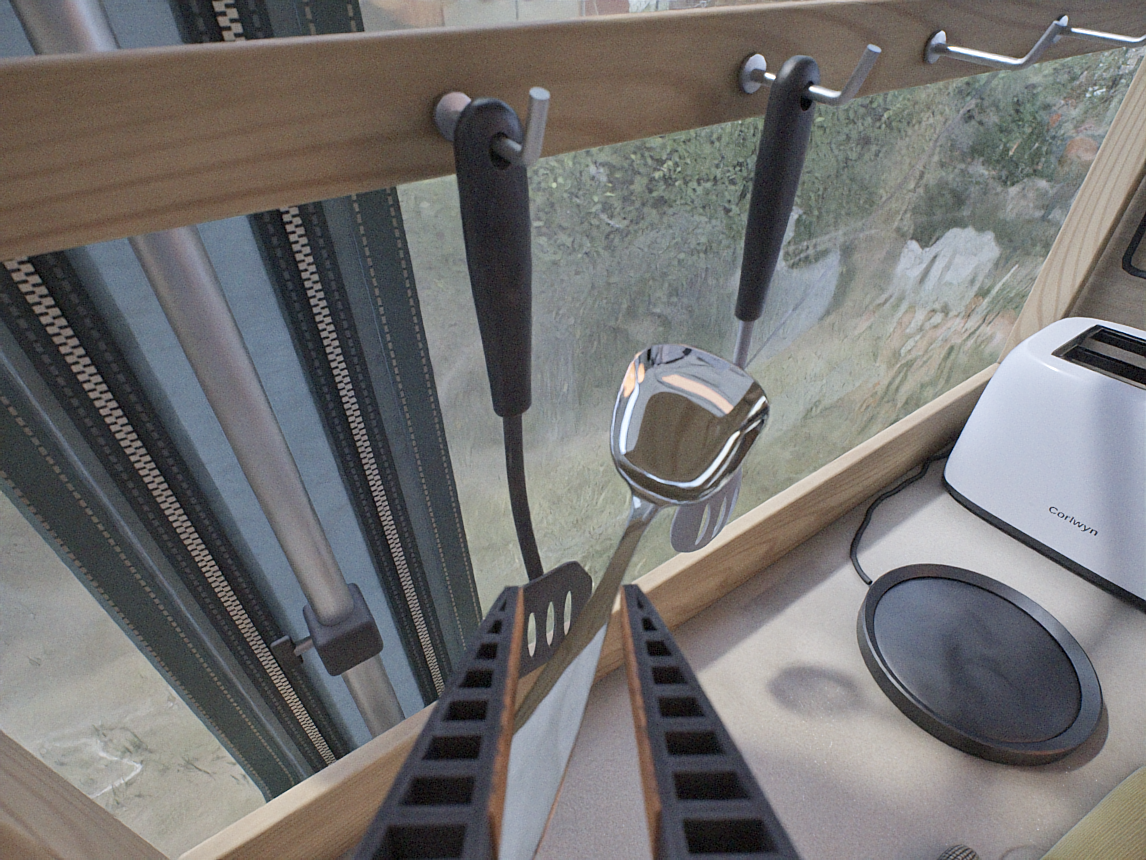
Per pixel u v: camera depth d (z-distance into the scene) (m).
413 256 2.749
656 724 0.122
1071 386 0.540
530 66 0.213
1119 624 0.547
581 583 0.351
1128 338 0.589
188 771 1.729
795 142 0.262
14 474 0.260
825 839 0.419
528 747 0.144
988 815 0.428
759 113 0.287
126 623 0.326
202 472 0.307
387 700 0.421
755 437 0.220
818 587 0.589
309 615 0.362
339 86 0.183
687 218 3.351
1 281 0.225
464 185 0.192
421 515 0.414
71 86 0.150
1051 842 0.414
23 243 0.160
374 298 0.312
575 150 0.241
